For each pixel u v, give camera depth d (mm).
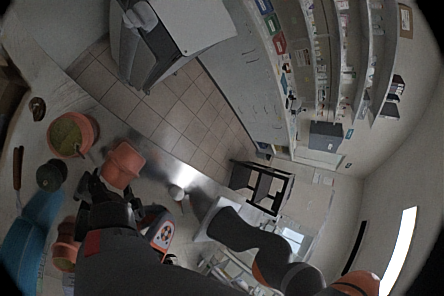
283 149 2303
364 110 711
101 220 95
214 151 1791
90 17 311
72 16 192
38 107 100
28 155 90
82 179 124
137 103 984
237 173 1987
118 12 222
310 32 583
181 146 1394
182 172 423
